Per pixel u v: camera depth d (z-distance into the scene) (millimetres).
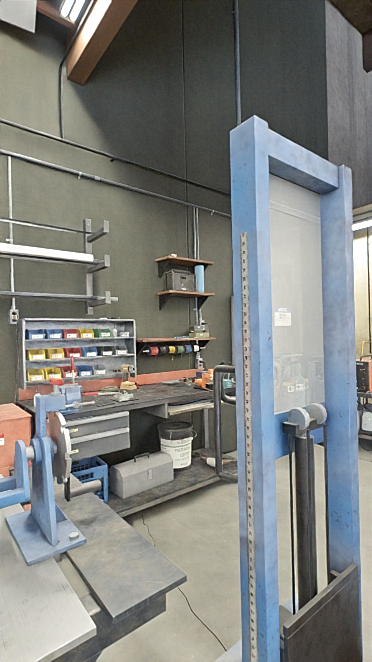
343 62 5676
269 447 973
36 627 538
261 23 4391
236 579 1913
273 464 983
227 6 4014
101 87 3027
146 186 3298
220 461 1096
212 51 3856
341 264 1269
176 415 3479
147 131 3314
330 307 1306
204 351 3722
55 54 2784
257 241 956
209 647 1503
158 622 1639
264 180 976
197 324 3642
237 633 1569
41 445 781
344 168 1257
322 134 5248
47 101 2740
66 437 766
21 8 2016
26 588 622
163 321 3397
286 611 1282
